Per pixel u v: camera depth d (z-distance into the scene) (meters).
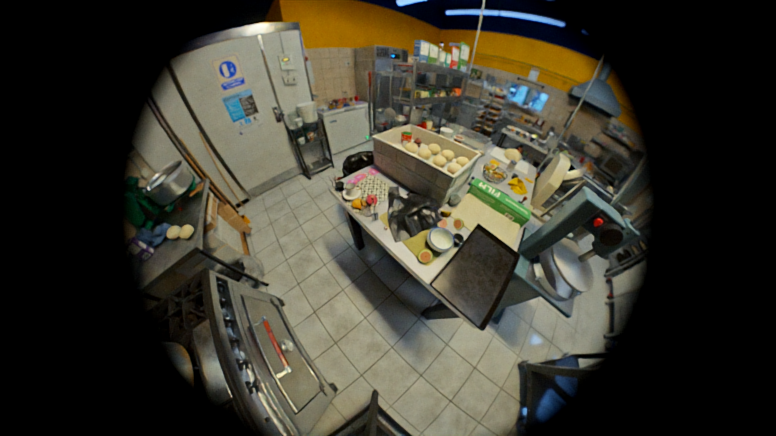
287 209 1.960
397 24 2.342
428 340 1.050
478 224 0.707
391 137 1.043
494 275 0.557
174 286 0.668
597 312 0.921
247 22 1.578
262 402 0.319
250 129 1.538
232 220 1.357
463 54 1.053
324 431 0.527
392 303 1.265
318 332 1.056
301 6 1.241
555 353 0.793
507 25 1.957
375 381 0.832
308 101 1.879
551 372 0.501
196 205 0.800
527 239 0.762
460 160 0.872
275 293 1.231
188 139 1.015
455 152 0.959
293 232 1.719
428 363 0.925
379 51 2.065
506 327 1.059
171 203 0.722
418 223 0.750
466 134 1.428
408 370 0.893
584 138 2.143
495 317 1.102
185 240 0.597
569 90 1.845
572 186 0.751
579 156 2.085
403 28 2.486
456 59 1.035
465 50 1.037
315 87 2.348
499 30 2.155
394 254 0.672
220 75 0.928
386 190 0.932
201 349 0.294
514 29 1.924
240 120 1.382
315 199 2.101
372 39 2.328
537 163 3.322
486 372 0.826
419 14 2.385
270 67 1.258
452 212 0.821
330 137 2.595
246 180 1.855
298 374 0.597
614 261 1.317
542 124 2.690
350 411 0.661
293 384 0.501
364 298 1.287
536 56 2.004
